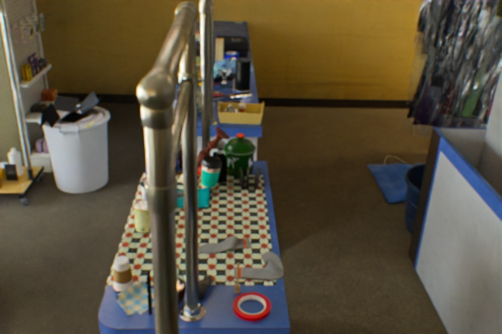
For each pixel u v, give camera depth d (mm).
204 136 2392
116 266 1637
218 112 2954
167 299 849
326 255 3459
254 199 2230
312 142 5105
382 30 5653
